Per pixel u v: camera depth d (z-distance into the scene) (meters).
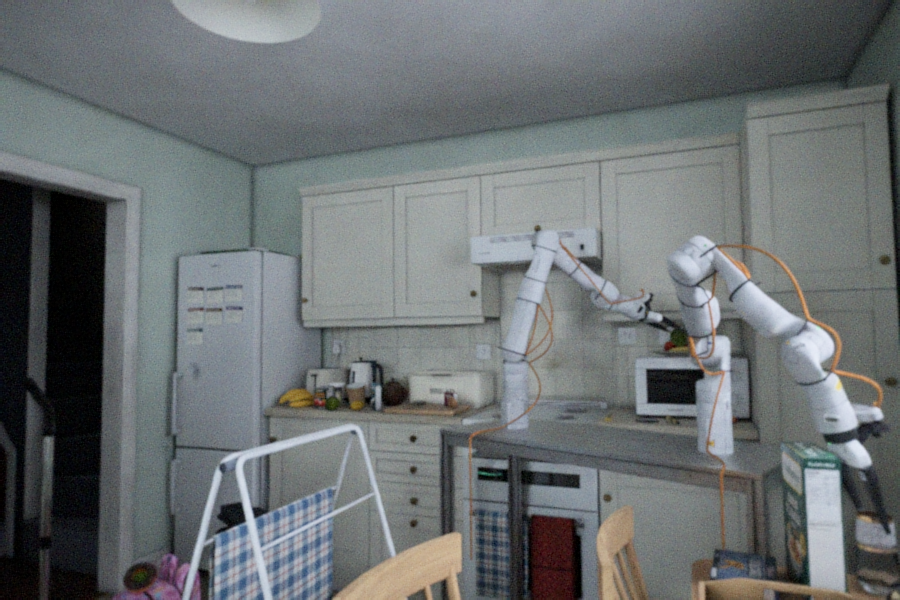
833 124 2.152
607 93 2.830
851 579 1.261
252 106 2.943
